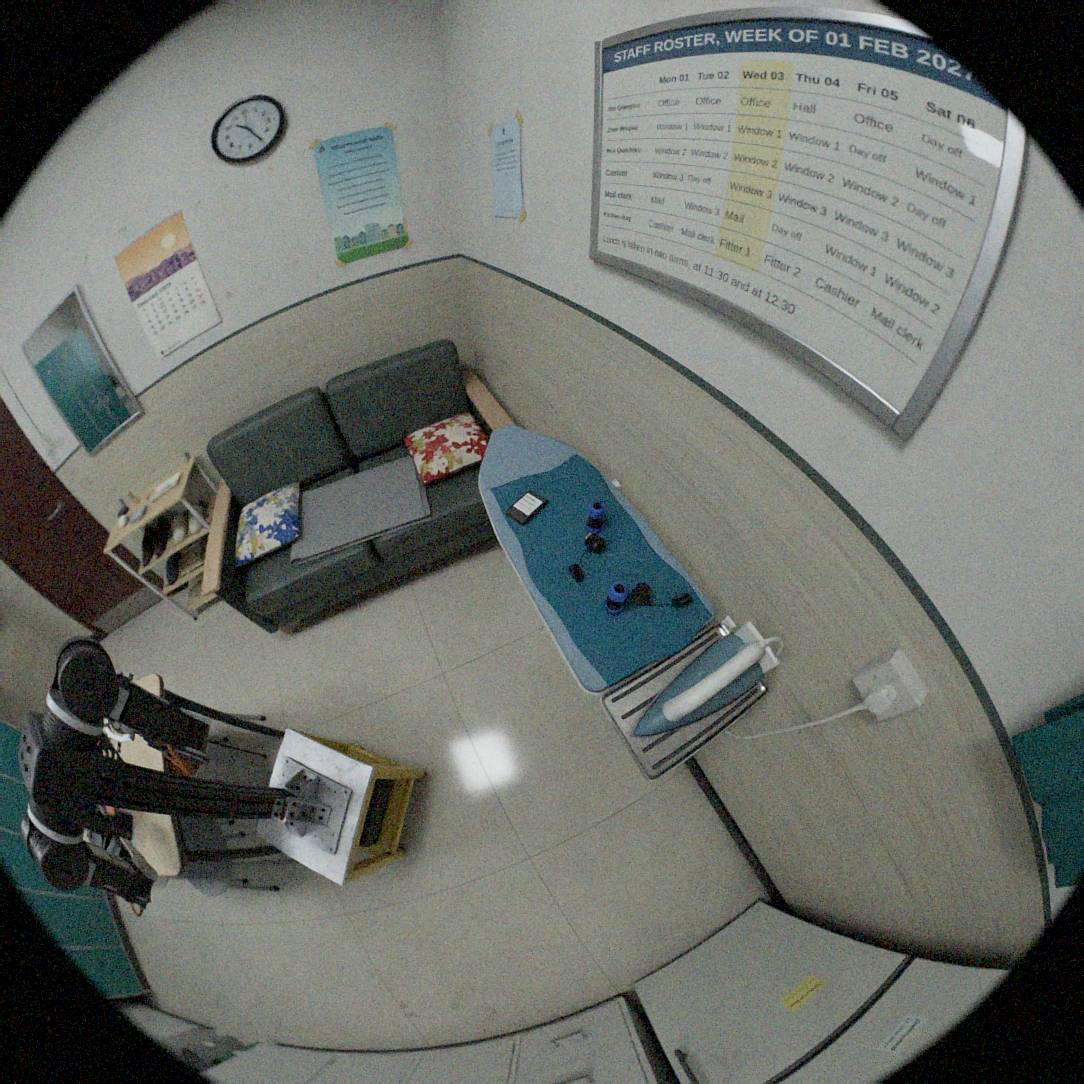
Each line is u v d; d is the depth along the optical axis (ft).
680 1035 0.940
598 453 3.085
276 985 1.436
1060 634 0.315
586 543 2.357
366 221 3.049
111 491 3.073
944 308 0.487
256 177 1.842
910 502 0.899
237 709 3.973
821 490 1.289
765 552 1.750
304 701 4.183
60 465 2.084
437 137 2.514
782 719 1.978
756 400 1.431
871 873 1.174
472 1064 0.968
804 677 1.706
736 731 2.574
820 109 0.364
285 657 4.549
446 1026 1.601
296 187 2.238
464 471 4.735
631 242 1.551
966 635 0.735
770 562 1.738
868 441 0.993
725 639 1.875
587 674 1.939
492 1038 1.513
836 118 0.350
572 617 2.143
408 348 4.760
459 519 4.455
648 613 2.147
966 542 0.701
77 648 0.616
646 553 2.404
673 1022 1.141
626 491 2.912
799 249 0.839
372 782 2.508
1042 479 0.362
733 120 0.647
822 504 1.309
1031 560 0.443
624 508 2.642
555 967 2.284
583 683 1.922
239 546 3.717
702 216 1.102
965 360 0.511
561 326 2.696
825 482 1.255
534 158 1.765
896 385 0.777
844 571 1.294
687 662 1.994
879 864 1.119
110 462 2.832
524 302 3.066
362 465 4.913
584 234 1.867
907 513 0.923
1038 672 0.395
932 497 0.803
